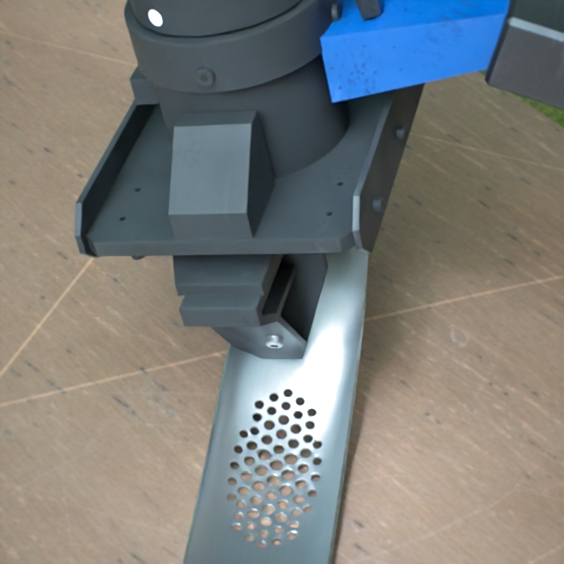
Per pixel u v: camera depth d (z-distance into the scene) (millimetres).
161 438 510
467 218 600
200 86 450
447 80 666
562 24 427
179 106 464
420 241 589
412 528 488
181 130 454
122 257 573
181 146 453
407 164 623
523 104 657
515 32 425
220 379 531
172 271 569
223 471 496
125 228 466
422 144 633
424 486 501
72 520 483
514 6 429
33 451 503
